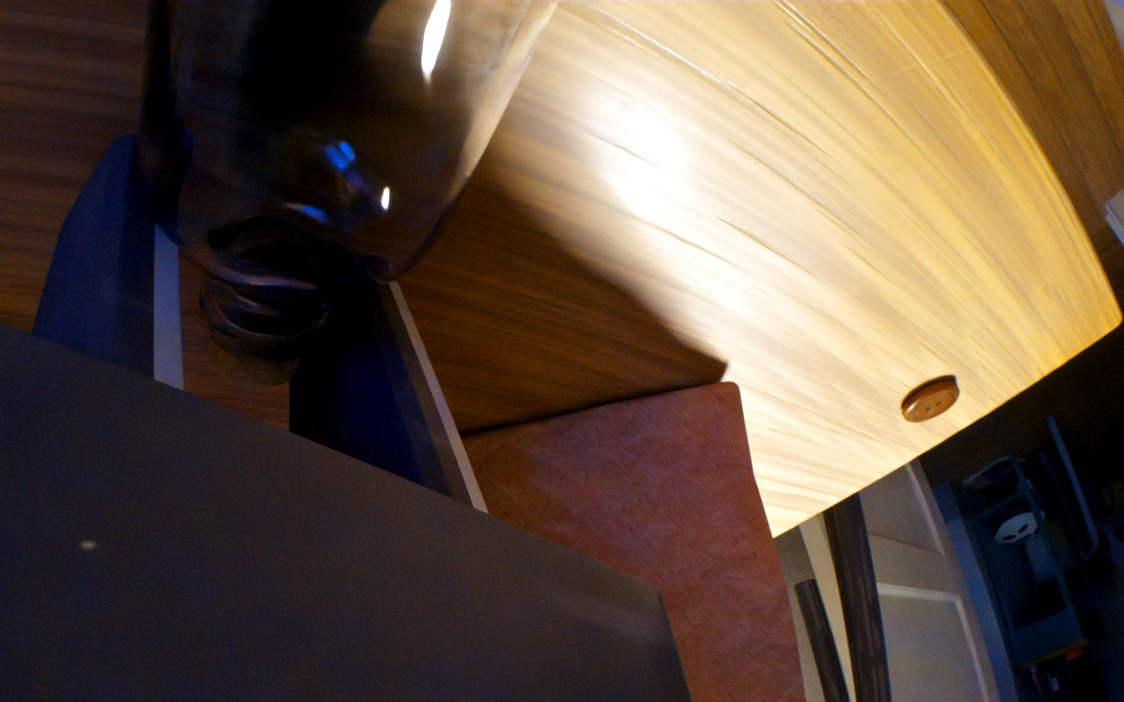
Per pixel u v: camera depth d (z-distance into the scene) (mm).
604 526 159
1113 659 2340
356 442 97
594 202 110
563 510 165
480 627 55
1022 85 646
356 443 97
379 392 95
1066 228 103
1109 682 2347
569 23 78
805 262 124
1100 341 1280
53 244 107
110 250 66
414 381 94
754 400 174
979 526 2057
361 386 99
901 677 900
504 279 128
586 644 66
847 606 581
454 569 56
